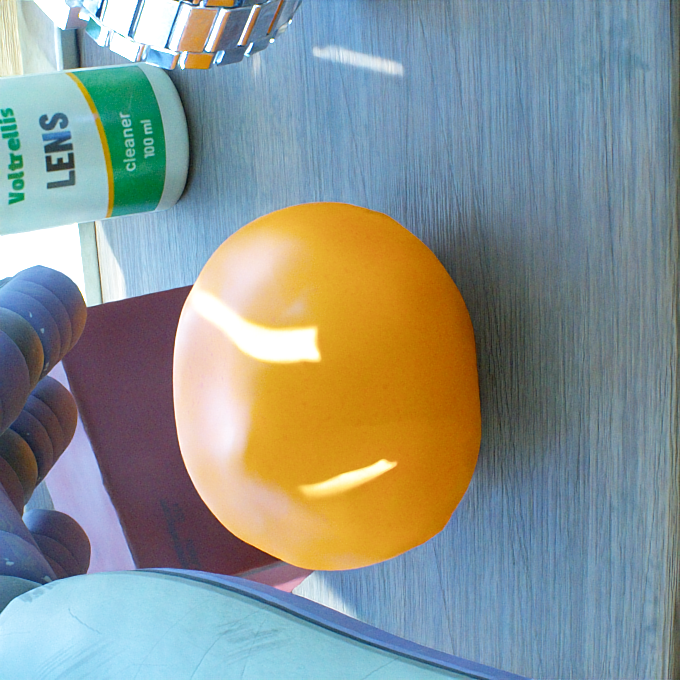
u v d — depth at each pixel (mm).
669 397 197
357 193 266
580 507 221
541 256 217
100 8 231
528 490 233
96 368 300
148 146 326
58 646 96
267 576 301
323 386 208
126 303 310
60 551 203
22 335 175
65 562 202
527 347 226
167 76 335
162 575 100
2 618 102
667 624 208
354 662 90
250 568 290
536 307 221
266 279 218
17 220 318
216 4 225
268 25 239
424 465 215
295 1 242
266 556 292
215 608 95
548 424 224
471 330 228
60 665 94
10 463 188
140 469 292
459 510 255
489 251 230
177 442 299
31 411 200
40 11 402
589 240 206
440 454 216
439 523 228
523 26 210
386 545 221
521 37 211
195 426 236
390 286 213
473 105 226
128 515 285
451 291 223
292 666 90
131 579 100
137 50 233
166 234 362
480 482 246
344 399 208
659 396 198
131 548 282
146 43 231
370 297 211
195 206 341
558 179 210
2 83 315
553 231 213
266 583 308
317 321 210
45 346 182
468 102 227
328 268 215
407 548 229
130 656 92
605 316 206
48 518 208
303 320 211
